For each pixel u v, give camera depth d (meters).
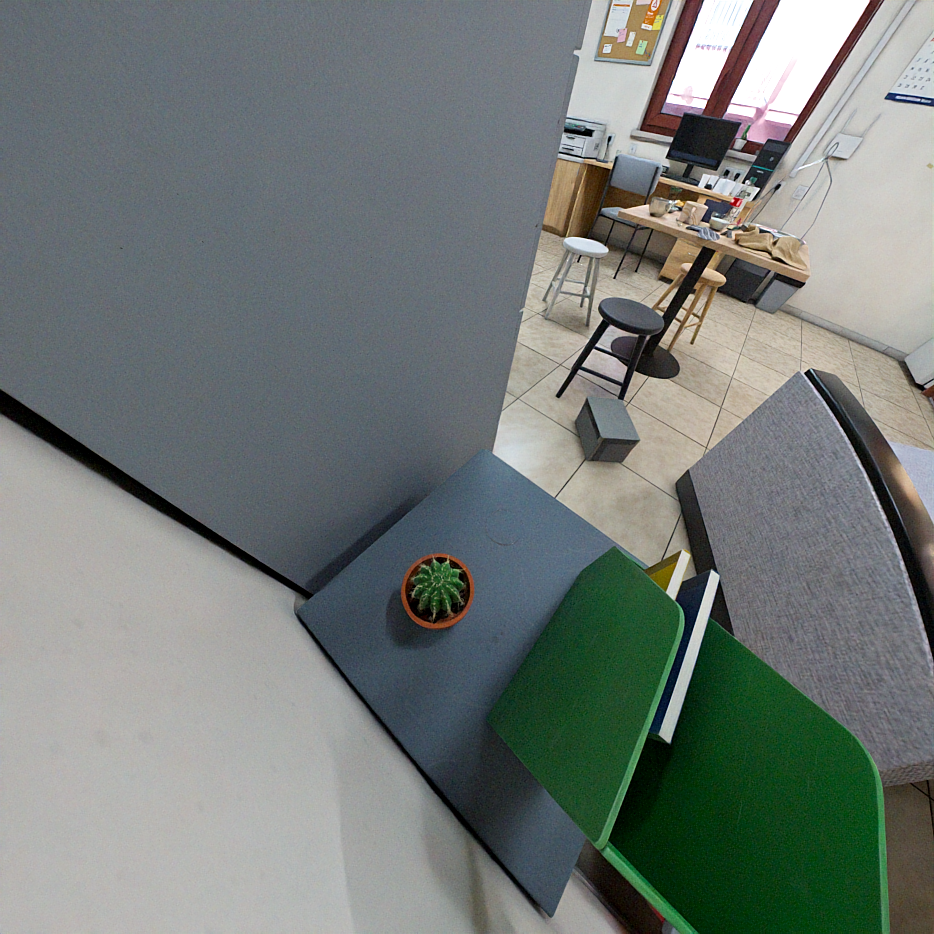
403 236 0.277
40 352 0.144
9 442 0.140
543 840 0.279
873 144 1.923
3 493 0.116
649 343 1.769
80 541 0.138
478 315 0.449
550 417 1.405
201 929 0.069
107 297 0.153
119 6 0.106
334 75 0.170
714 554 0.929
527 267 0.471
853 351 2.413
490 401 0.673
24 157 0.110
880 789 0.100
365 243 0.253
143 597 0.151
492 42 0.226
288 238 0.207
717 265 2.803
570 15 0.260
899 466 0.563
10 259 0.122
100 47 0.109
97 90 0.114
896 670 0.458
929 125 1.741
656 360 1.811
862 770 0.107
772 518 0.753
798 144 2.142
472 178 0.294
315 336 0.270
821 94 1.894
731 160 2.427
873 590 0.514
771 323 2.538
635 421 1.458
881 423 1.745
